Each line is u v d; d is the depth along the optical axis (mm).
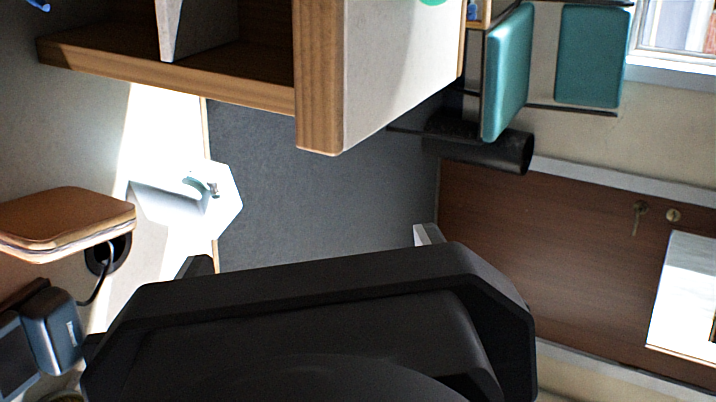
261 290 198
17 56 692
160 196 841
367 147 3056
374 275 198
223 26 678
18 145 715
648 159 3285
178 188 825
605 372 3787
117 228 706
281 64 630
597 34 3022
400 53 621
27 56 702
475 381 156
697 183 3222
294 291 195
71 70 750
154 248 921
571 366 3893
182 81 631
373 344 170
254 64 629
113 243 880
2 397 725
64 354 753
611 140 3333
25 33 694
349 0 529
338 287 194
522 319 195
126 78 663
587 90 3157
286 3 663
